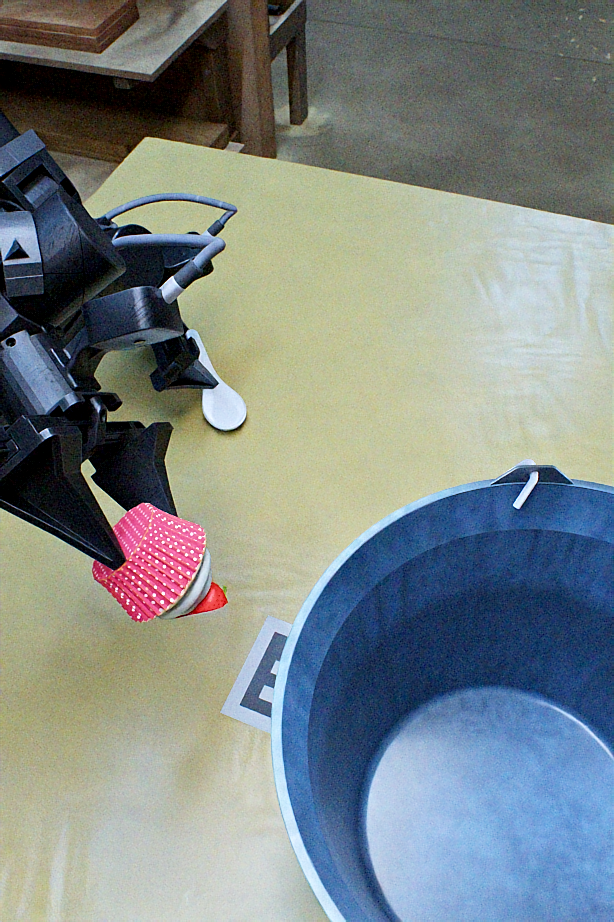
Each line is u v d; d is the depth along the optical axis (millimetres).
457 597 584
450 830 609
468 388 890
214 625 728
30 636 727
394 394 889
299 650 463
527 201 2314
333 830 485
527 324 949
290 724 442
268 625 726
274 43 2238
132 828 624
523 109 2621
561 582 572
